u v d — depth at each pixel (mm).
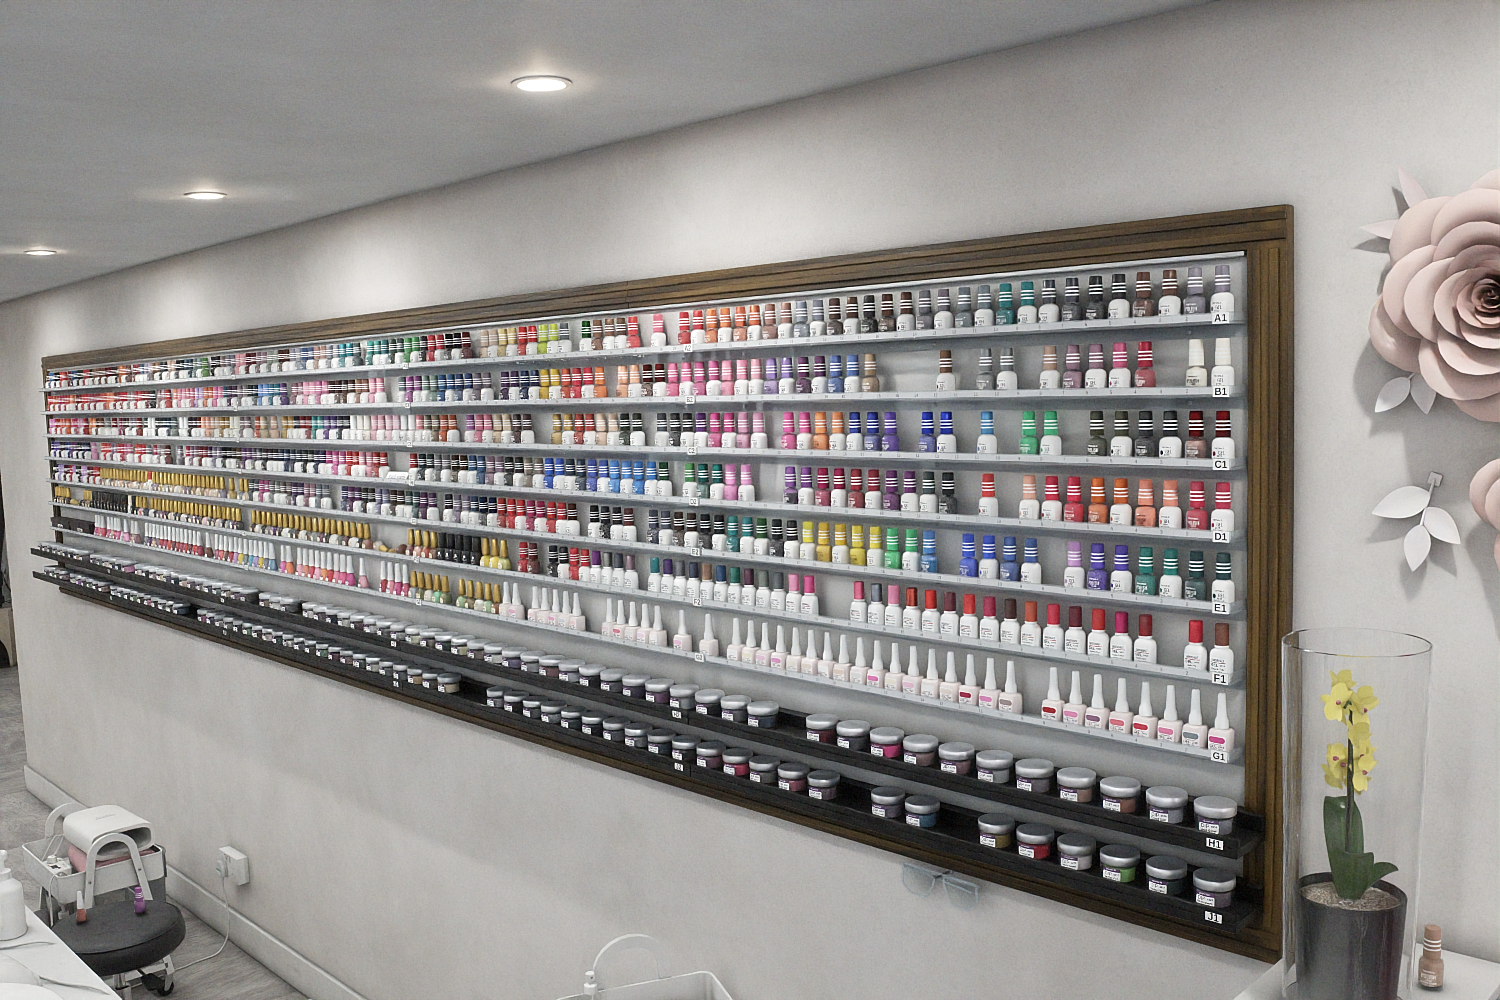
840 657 2120
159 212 3121
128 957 3137
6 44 1590
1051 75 1787
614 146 2474
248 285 3707
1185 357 1676
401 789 3315
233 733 4089
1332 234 1533
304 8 1514
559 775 2796
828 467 2143
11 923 2507
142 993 3879
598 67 1868
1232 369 1607
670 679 2426
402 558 3084
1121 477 1759
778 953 2349
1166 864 1685
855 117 2044
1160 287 1692
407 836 3317
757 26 1677
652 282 2392
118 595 4490
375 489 3187
